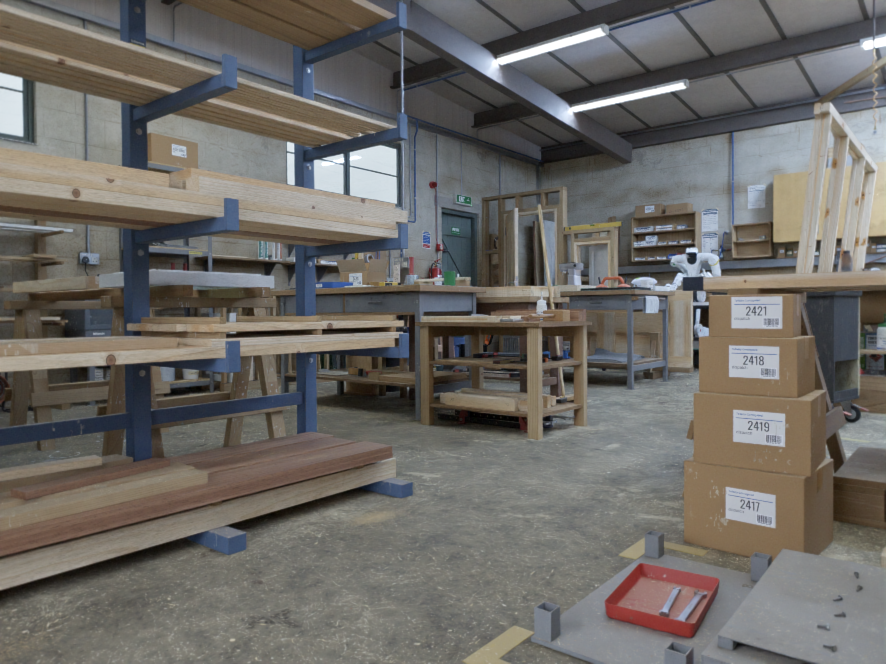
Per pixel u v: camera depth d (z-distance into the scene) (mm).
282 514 2230
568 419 3795
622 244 9847
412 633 1398
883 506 2041
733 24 6556
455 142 8950
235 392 3274
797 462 1750
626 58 7394
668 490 2497
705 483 1893
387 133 2438
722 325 1902
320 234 2315
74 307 3577
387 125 2417
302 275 2741
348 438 3573
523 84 7364
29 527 1528
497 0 6290
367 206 2343
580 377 3903
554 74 7892
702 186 9105
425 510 2265
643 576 1648
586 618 1435
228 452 2339
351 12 2372
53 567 1596
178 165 5498
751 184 8710
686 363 6524
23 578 1546
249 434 3710
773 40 6846
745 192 8758
